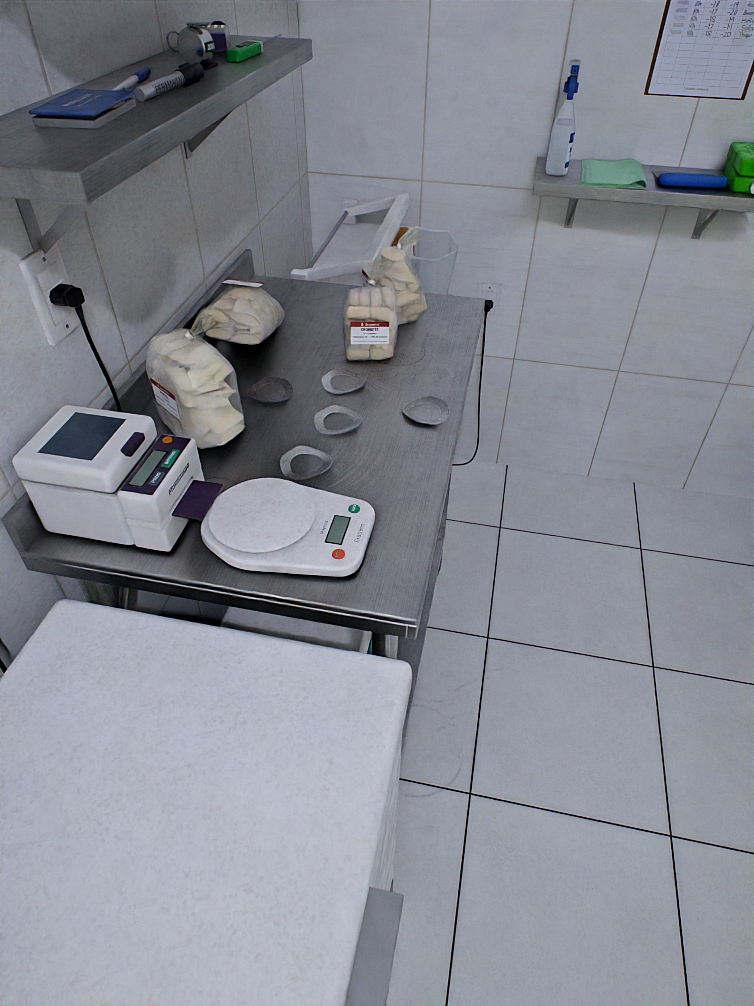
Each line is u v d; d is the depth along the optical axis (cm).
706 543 213.5
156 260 115.2
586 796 153.6
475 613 192.0
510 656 181.4
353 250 176.1
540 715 168.5
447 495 178.7
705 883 140.3
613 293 191.6
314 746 71.3
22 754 70.4
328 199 190.4
